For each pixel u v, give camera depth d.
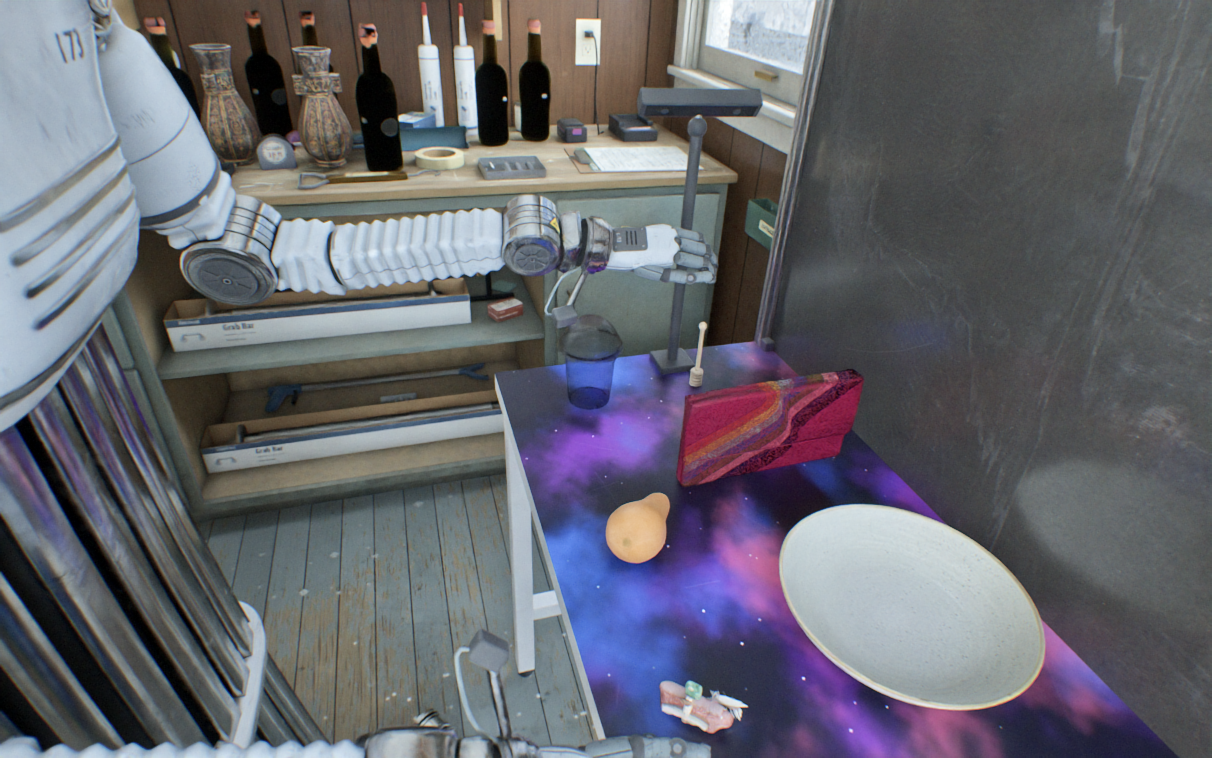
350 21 1.725
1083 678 0.665
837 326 1.007
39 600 0.461
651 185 1.585
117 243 0.452
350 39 1.745
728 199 1.746
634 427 0.986
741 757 0.586
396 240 0.737
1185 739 0.594
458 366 2.315
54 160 0.383
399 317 1.718
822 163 0.994
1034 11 0.647
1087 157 0.615
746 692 0.638
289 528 1.814
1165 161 0.553
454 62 1.843
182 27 1.633
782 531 0.819
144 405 1.509
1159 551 0.596
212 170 0.661
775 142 1.479
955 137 0.755
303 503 1.883
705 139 1.831
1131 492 0.613
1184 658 0.587
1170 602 0.592
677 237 0.775
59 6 0.405
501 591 1.665
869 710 0.627
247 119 1.479
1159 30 0.546
